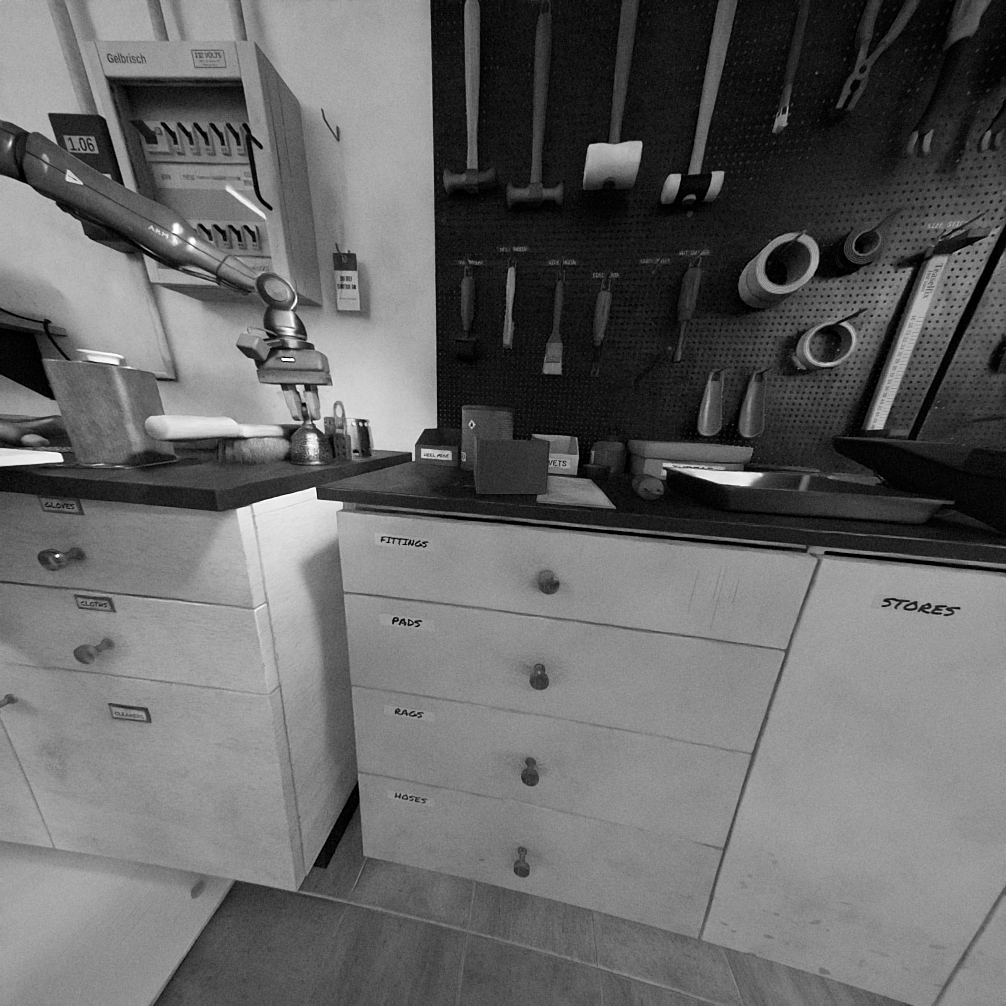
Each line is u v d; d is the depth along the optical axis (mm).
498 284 706
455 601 415
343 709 636
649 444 599
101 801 562
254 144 638
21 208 834
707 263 649
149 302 833
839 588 346
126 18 704
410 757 501
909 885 433
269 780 498
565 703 435
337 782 643
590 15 584
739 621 371
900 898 441
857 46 546
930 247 606
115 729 510
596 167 569
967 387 652
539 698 438
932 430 677
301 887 622
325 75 679
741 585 359
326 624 556
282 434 563
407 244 736
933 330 635
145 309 860
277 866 551
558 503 374
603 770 456
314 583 516
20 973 533
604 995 532
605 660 408
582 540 370
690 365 699
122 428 436
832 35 556
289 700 489
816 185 601
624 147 556
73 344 913
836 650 365
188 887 612
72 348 917
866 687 371
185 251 408
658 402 726
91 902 597
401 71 661
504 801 498
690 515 357
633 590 378
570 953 566
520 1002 520
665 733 425
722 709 404
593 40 591
